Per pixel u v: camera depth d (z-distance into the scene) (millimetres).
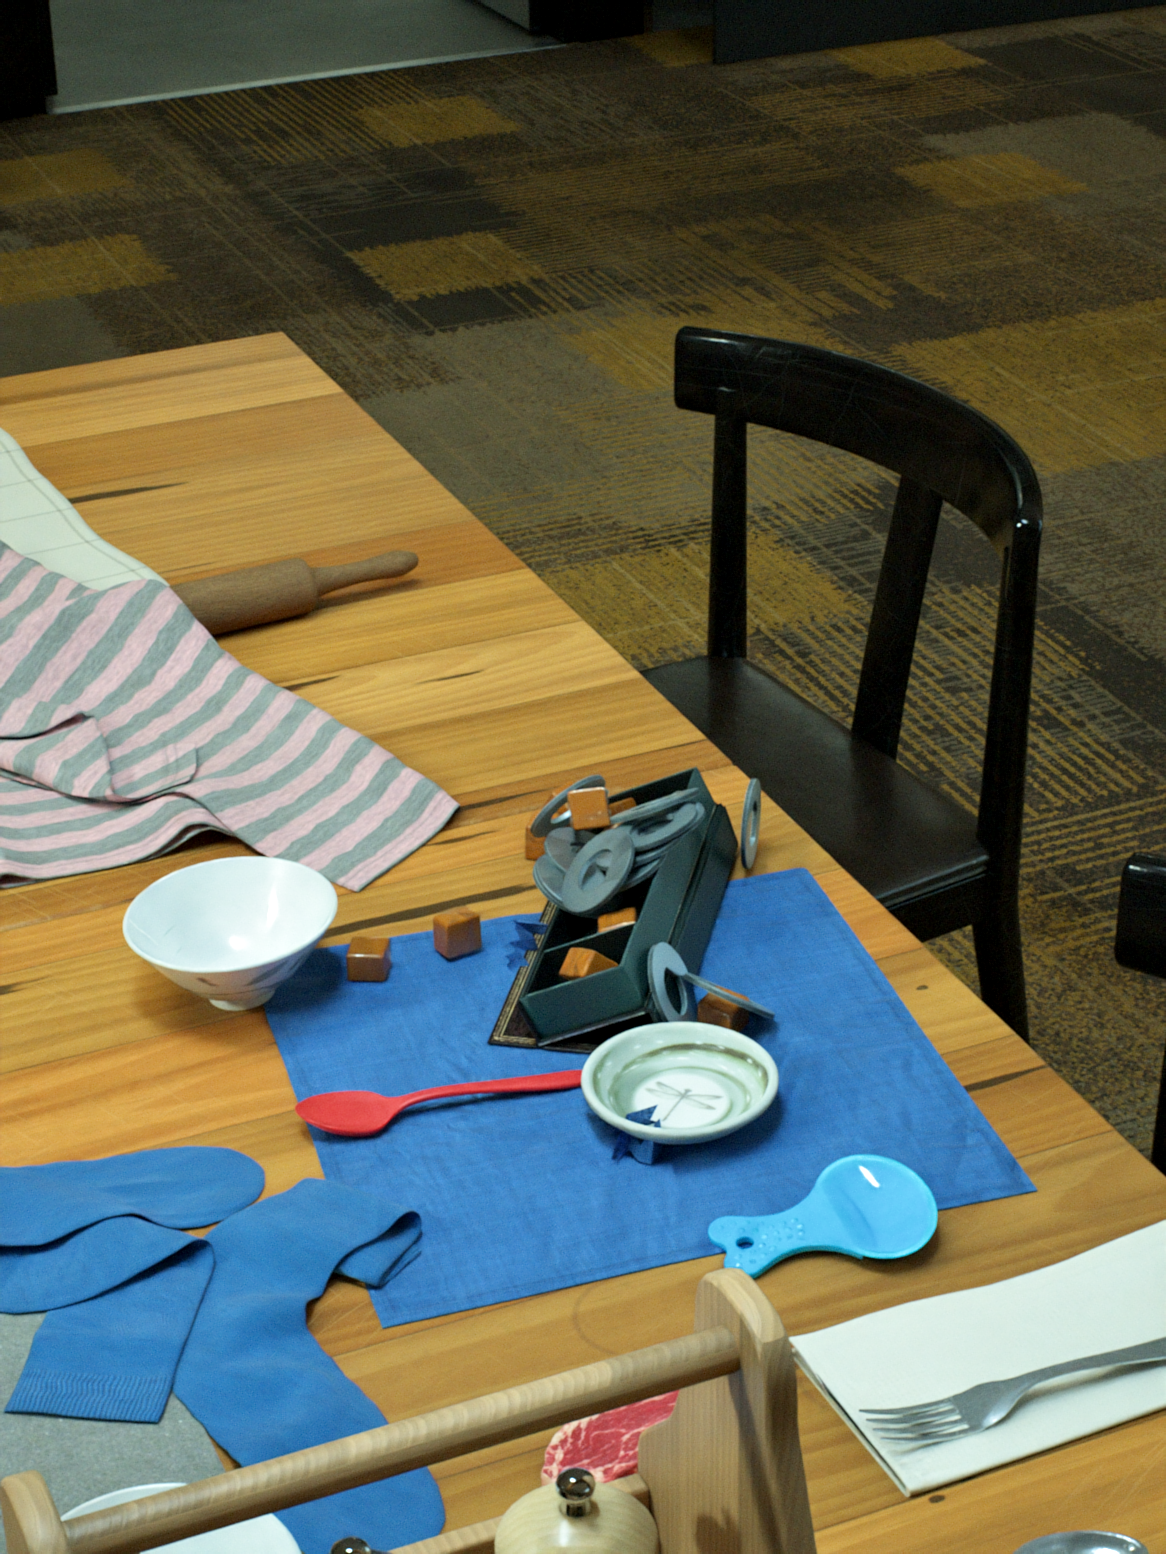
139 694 1876
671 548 3888
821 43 6072
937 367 4455
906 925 2240
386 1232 1379
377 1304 1340
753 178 5311
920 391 2321
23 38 5693
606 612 3719
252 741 1818
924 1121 1457
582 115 5691
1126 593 3738
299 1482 919
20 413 2326
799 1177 1418
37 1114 1479
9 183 5381
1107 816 3235
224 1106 1482
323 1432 1255
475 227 5094
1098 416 4269
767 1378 954
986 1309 1323
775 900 1646
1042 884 3110
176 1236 1364
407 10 6445
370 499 2159
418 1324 1328
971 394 4354
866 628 3663
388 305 4749
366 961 1572
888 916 1630
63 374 2400
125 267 4945
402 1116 1469
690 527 3946
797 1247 1360
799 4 6014
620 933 1532
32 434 2286
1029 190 5220
